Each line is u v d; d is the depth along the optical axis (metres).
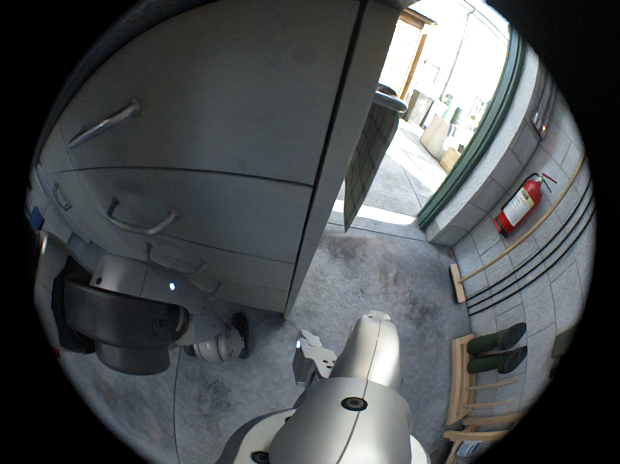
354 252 0.987
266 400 0.469
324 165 0.125
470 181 0.767
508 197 0.630
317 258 0.926
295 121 0.100
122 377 0.263
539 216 0.370
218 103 0.088
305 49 0.062
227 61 0.065
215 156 0.123
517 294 0.459
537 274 0.340
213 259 0.281
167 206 0.177
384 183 1.491
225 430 0.320
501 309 0.548
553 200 0.247
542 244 0.335
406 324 0.759
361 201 0.290
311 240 0.203
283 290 0.369
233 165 0.130
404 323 0.762
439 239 1.102
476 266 0.868
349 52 0.074
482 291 0.747
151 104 0.077
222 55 0.061
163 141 0.107
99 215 0.225
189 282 0.198
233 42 0.055
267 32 0.053
